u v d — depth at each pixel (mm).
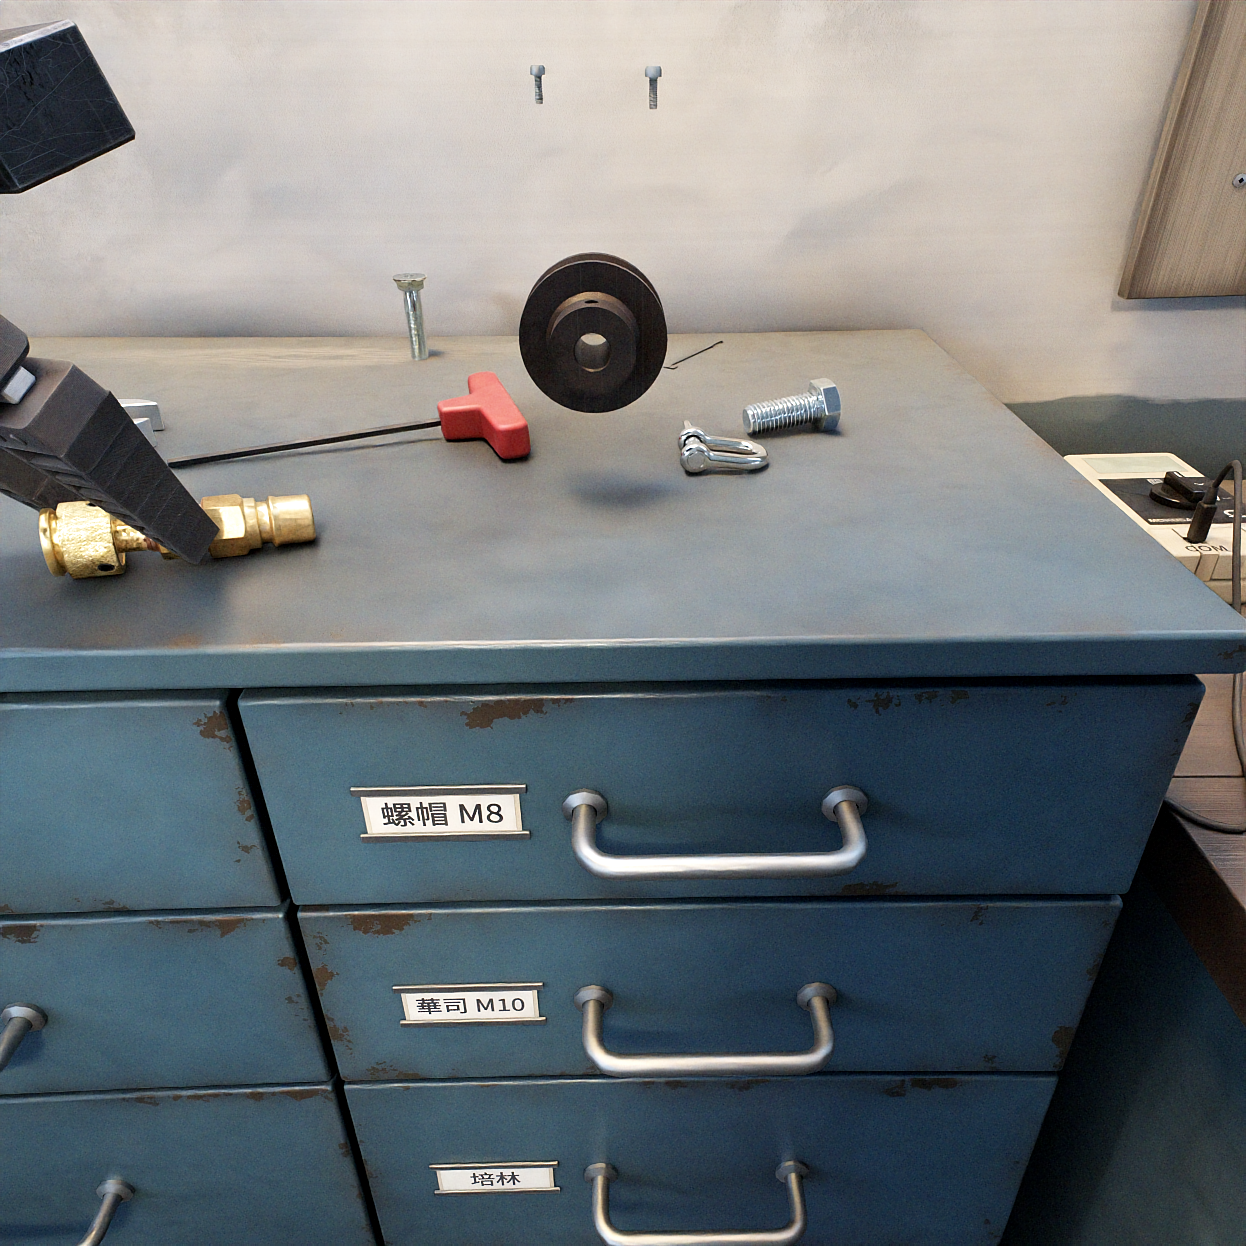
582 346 384
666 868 325
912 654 317
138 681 319
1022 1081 451
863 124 601
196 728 335
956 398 525
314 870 373
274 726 335
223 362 600
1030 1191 634
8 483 339
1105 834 367
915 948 401
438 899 382
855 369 575
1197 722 465
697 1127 469
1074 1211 573
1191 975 448
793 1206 472
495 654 315
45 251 637
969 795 356
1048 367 685
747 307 659
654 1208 508
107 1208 477
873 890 382
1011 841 368
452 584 348
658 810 358
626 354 360
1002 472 433
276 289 650
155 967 401
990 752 345
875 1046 436
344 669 317
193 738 337
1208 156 586
